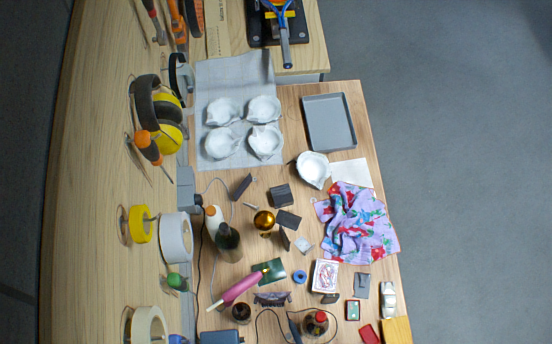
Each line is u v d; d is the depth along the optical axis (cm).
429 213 261.7
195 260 158.4
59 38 57.9
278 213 165.6
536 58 312.3
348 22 320.3
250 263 158.3
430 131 284.2
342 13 323.8
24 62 47.2
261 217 155.6
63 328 46.7
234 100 179.7
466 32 319.7
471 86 299.5
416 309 238.8
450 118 288.5
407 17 323.8
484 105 293.3
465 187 268.7
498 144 281.2
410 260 250.2
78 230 55.5
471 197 266.0
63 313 47.4
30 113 48.5
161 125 93.0
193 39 205.0
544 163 276.1
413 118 288.0
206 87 191.6
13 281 40.8
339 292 154.4
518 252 251.7
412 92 296.2
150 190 99.0
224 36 203.7
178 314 114.4
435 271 247.5
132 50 91.6
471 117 289.2
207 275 156.3
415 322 235.9
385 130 284.0
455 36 317.7
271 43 201.3
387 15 324.1
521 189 268.4
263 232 151.3
